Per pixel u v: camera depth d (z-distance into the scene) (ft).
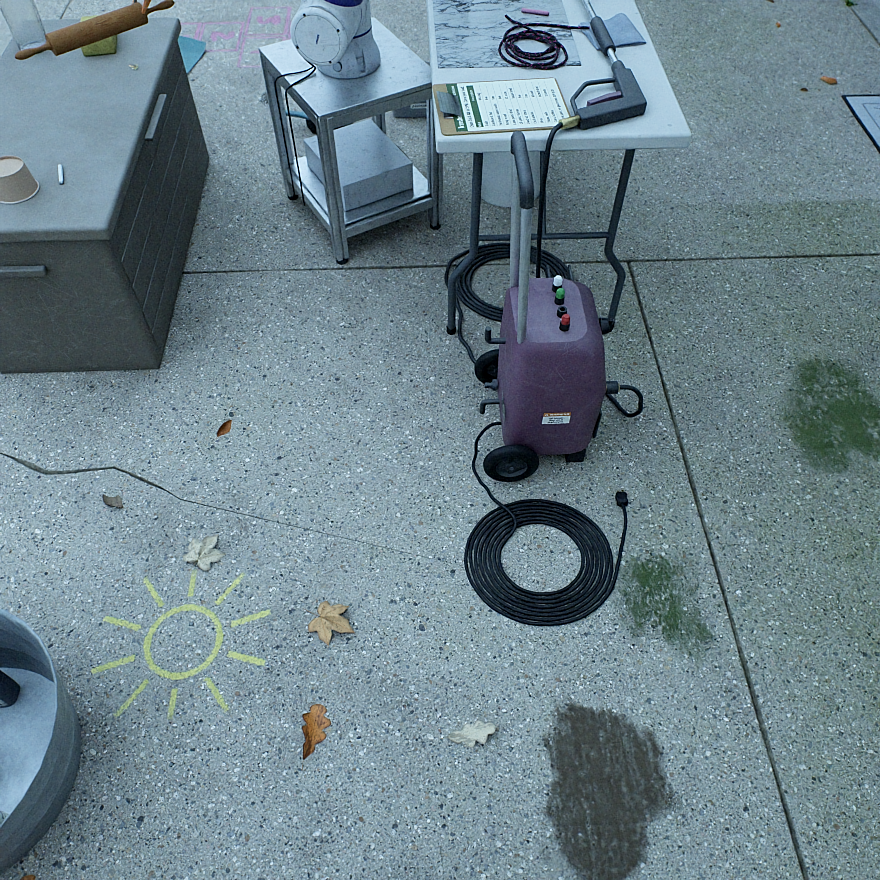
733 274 8.540
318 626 5.986
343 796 5.282
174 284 8.064
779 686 5.756
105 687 5.729
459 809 5.236
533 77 6.396
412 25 12.026
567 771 5.387
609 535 6.530
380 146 8.583
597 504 6.717
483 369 7.275
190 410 7.334
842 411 7.358
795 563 6.378
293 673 5.799
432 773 5.375
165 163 7.900
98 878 4.979
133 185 7.006
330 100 7.297
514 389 6.084
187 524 6.577
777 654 5.905
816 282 8.467
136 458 6.993
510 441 6.635
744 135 10.209
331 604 6.139
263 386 7.520
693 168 9.752
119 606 6.120
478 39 6.769
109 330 7.160
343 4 6.499
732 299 8.296
